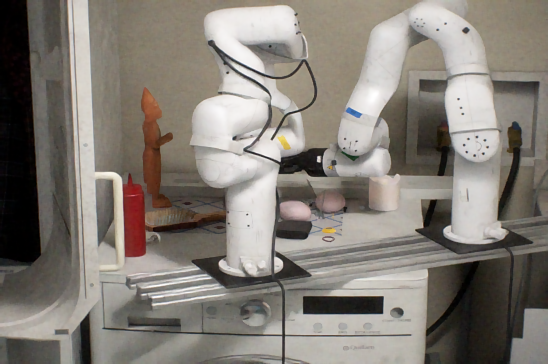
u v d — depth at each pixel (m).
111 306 3.217
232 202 3.049
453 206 3.302
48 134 3.023
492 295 4.107
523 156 3.967
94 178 2.661
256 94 2.975
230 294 3.047
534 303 3.963
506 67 3.881
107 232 3.450
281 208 3.509
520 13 3.830
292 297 3.173
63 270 2.875
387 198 3.599
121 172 3.860
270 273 3.085
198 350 3.229
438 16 3.122
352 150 3.311
